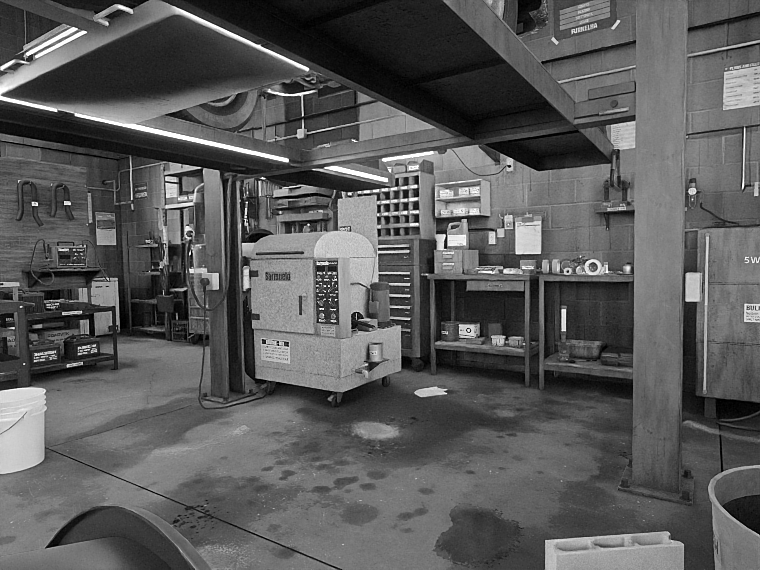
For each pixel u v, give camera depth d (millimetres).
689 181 3693
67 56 1522
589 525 1935
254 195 6213
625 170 3971
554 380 4209
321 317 3488
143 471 2509
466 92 2157
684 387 3826
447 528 1931
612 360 3696
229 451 2755
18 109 2072
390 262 4637
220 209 3668
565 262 4260
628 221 3978
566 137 3004
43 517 2069
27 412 2541
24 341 2838
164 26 1304
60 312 4515
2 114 2074
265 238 3902
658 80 2102
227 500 2189
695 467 2445
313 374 3572
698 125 3689
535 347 4208
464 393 3853
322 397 3809
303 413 3418
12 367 2792
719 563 936
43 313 4400
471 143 2668
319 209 5255
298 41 1487
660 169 2115
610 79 3996
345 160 3068
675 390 2127
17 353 4201
